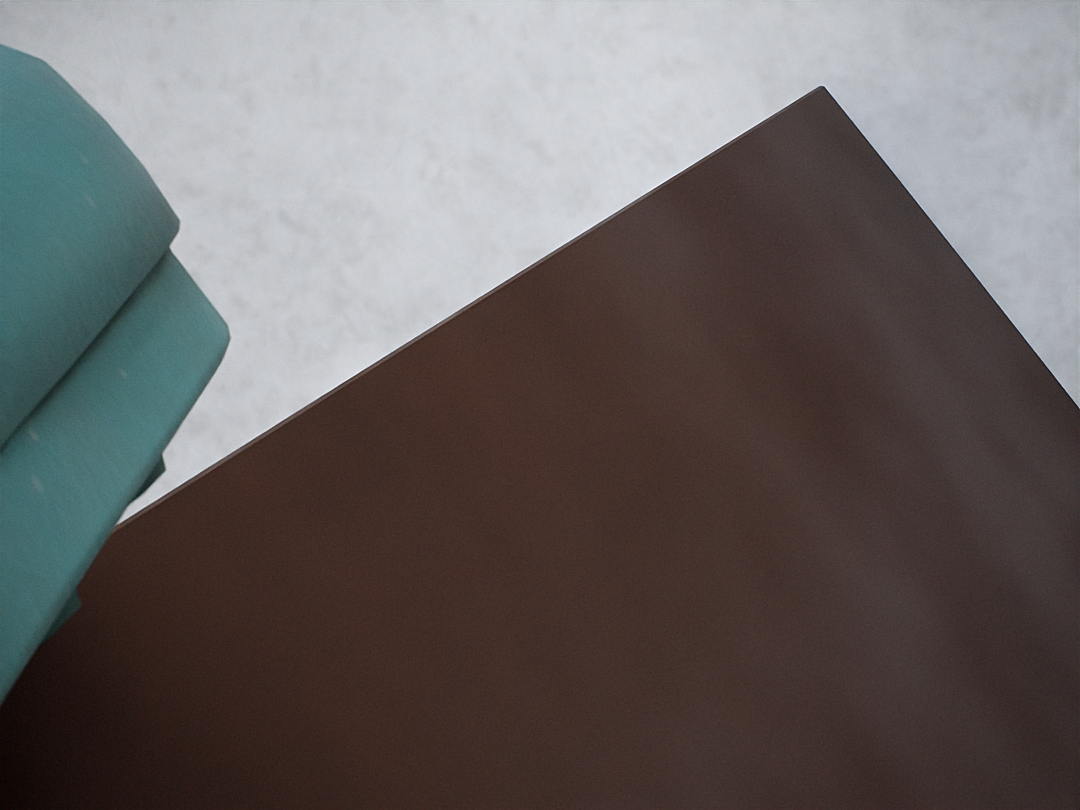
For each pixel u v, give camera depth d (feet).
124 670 0.287
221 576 0.310
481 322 0.393
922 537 0.466
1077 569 0.512
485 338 0.391
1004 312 0.571
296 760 0.300
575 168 0.597
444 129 0.606
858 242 0.528
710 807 0.360
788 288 0.488
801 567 0.424
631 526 0.390
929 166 0.568
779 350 0.468
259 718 0.299
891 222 0.550
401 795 0.311
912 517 0.468
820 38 0.569
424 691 0.327
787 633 0.407
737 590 0.403
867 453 0.470
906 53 0.563
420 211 0.614
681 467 0.413
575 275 0.426
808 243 0.508
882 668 0.424
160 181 0.636
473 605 0.346
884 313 0.516
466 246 0.612
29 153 0.212
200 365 0.223
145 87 0.631
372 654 0.323
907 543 0.460
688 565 0.396
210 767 0.288
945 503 0.483
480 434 0.374
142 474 0.202
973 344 0.543
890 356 0.505
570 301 0.419
